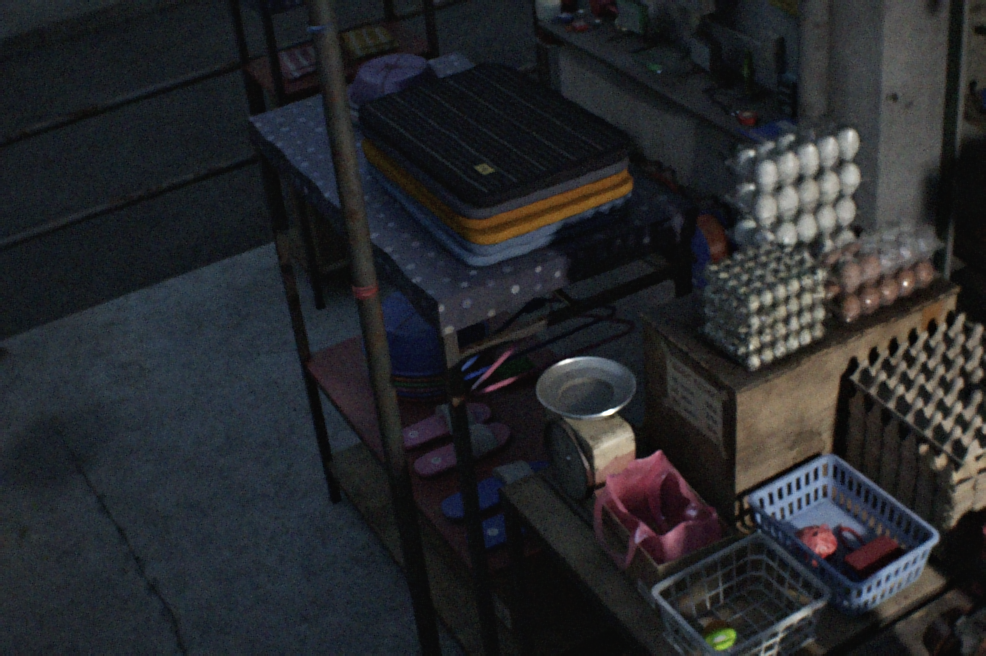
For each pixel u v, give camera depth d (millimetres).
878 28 3391
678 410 2528
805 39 3531
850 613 2261
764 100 4190
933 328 2519
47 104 6834
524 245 2674
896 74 3465
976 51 3794
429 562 3560
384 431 2827
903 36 3415
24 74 7243
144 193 4885
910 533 2334
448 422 3386
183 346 4814
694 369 2421
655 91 4335
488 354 3613
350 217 2544
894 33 3394
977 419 2230
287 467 4197
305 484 4121
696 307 2529
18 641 3644
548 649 3265
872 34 3421
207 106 6557
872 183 3644
